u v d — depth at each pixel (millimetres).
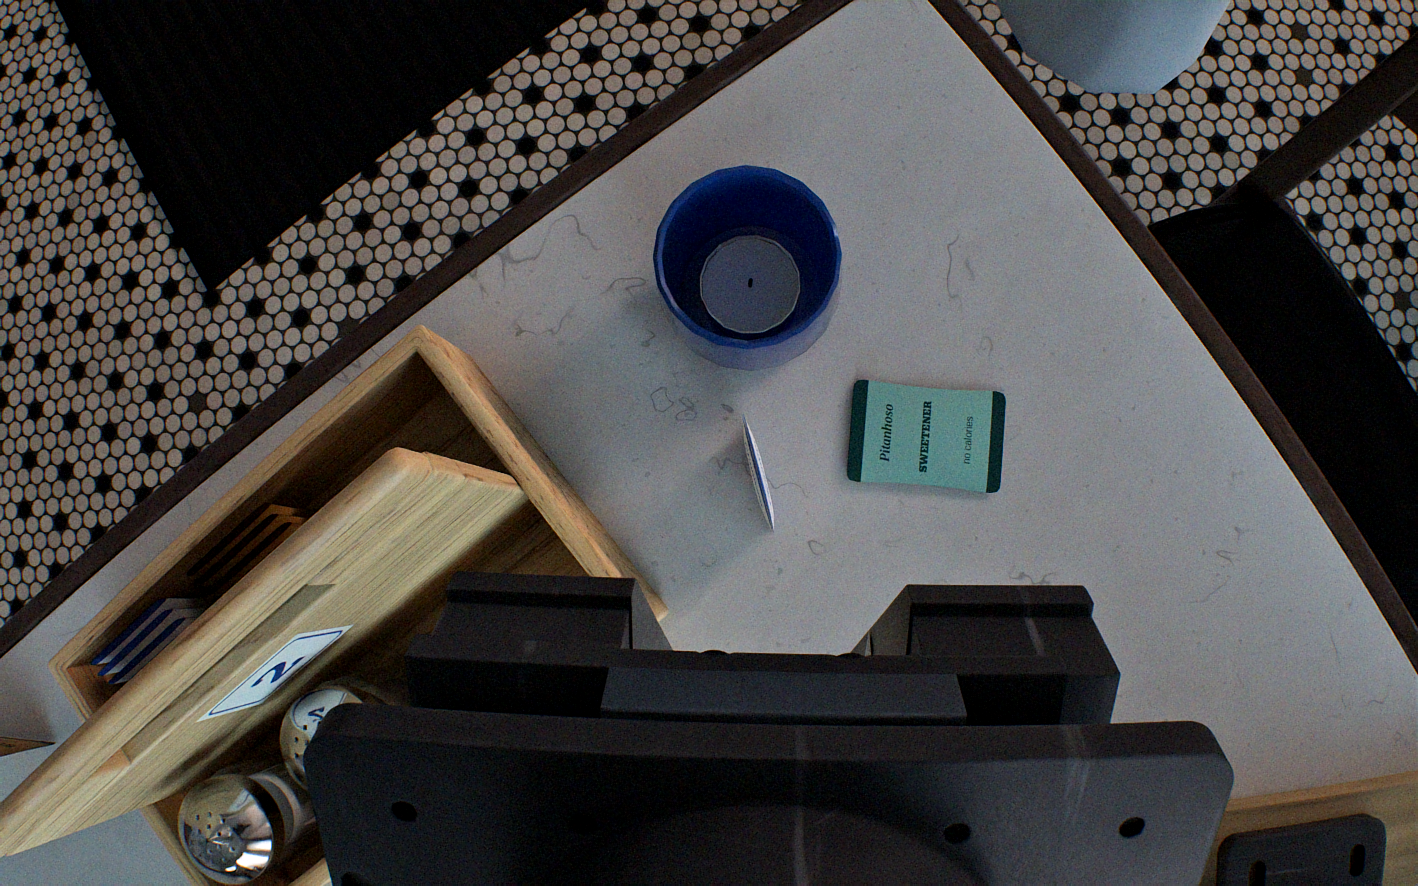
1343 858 364
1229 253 707
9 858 419
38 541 1208
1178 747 106
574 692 124
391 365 367
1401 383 689
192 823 327
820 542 413
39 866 418
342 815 113
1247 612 399
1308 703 393
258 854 331
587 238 432
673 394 423
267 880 388
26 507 1214
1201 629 400
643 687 119
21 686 427
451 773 110
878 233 424
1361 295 1140
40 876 417
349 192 1227
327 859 116
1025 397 414
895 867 103
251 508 377
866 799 109
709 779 108
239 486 366
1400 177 1151
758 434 419
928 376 417
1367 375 691
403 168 1226
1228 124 1171
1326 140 635
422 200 1220
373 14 1245
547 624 138
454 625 137
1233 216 714
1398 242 1143
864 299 422
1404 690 391
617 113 1216
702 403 422
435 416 420
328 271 1218
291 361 1209
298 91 1240
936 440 412
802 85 433
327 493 420
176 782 355
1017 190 423
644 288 428
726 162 431
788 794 109
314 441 369
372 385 367
